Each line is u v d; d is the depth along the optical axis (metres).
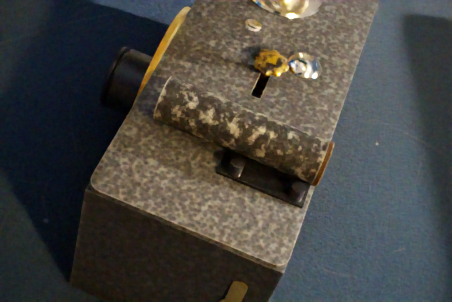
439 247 0.237
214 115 0.178
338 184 0.243
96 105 0.241
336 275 0.223
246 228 0.174
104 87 0.214
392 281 0.226
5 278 0.201
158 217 0.172
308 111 0.199
